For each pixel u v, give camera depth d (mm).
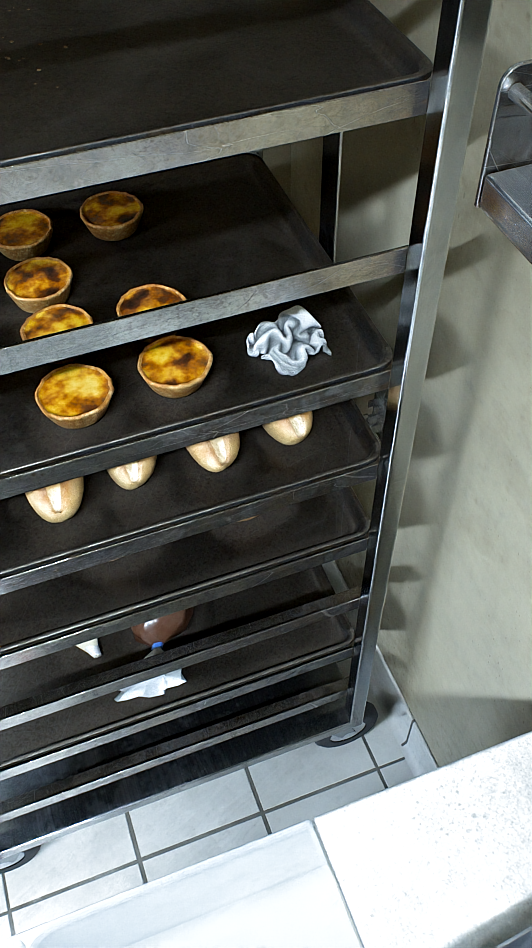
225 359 861
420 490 1177
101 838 1481
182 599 990
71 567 869
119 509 921
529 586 952
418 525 1221
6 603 1012
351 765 1555
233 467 955
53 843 1477
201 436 792
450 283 927
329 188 893
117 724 1188
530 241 405
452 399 1003
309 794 1525
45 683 1250
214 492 934
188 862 1455
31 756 1163
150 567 1041
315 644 1284
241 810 1507
